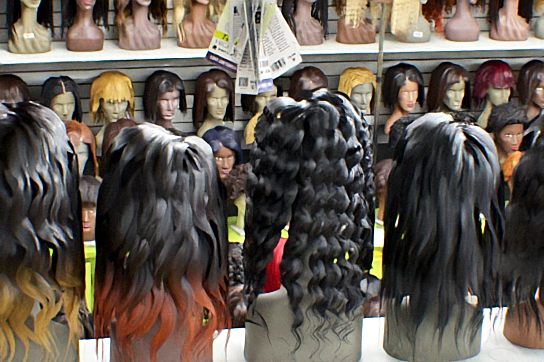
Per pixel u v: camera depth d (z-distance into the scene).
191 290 2.512
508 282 2.823
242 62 1.739
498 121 7.194
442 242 2.618
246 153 7.198
